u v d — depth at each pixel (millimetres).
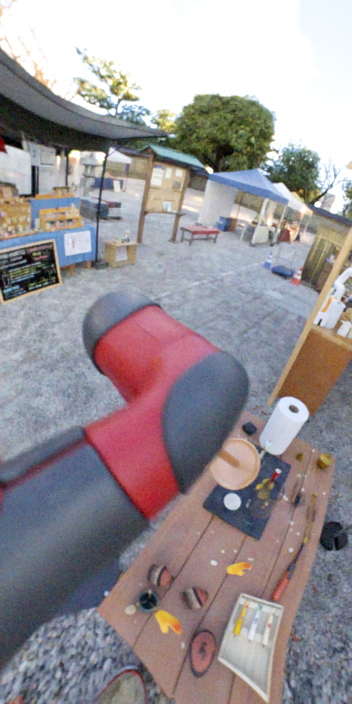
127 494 107
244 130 16831
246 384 193
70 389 1760
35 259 2424
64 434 110
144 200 4532
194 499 748
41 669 670
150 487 116
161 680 361
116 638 731
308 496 876
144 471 115
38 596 68
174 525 658
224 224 9283
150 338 187
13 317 2101
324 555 1321
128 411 129
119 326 202
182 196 5384
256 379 2604
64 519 81
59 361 1914
